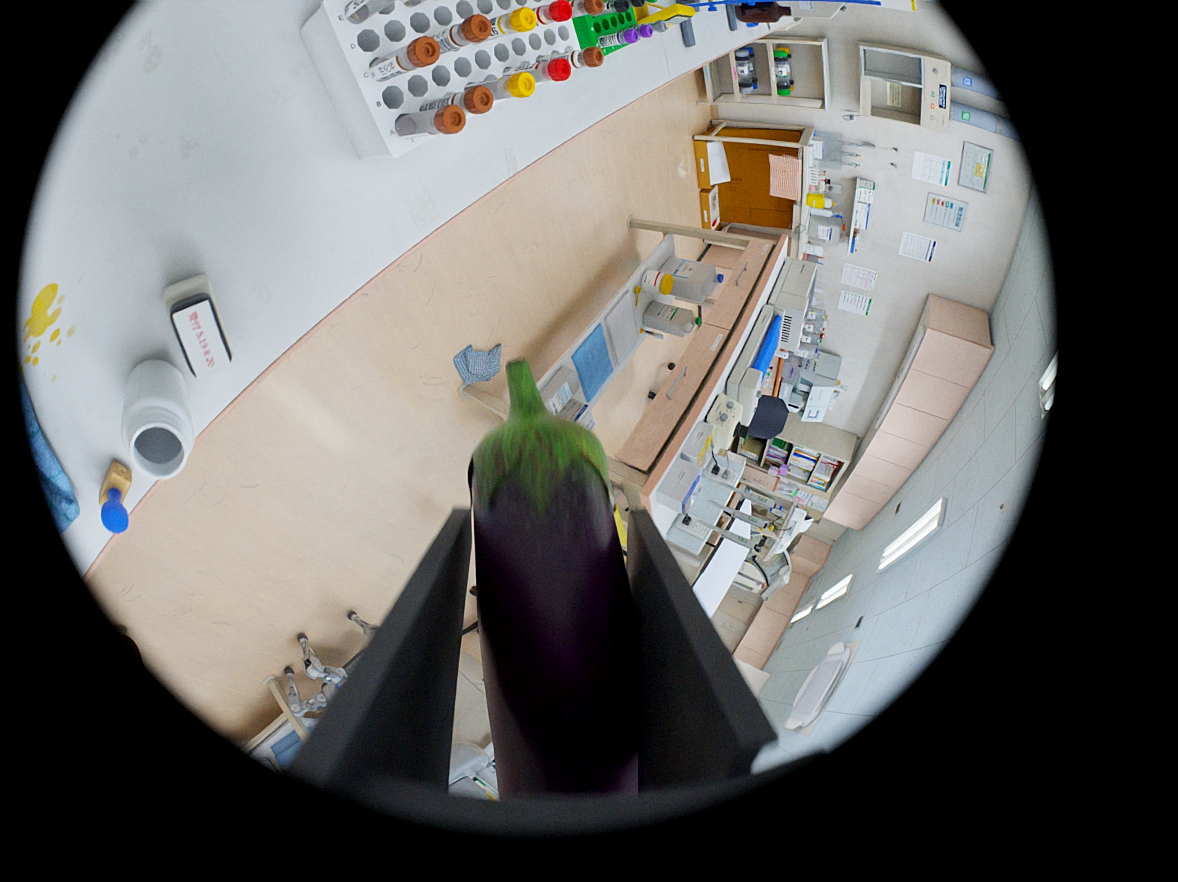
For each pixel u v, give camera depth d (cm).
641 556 7.7
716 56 69.5
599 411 252.4
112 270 16.7
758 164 267.2
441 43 21.8
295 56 21.7
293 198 25.3
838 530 499.3
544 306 185.1
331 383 118.0
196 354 17.8
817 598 427.1
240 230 23.1
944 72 121.7
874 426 328.5
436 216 34.9
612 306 180.6
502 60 29.1
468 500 181.5
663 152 230.4
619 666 6.3
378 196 30.3
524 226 162.3
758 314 149.5
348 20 19.1
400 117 24.4
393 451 142.5
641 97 53.1
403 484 149.7
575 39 33.2
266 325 26.2
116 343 17.8
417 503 157.7
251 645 105.4
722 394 127.5
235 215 22.5
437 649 5.8
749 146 261.6
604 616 6.8
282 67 21.4
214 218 21.5
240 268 23.8
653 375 302.7
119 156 15.1
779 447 435.5
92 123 12.7
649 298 206.5
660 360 305.3
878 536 315.5
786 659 386.1
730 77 242.4
